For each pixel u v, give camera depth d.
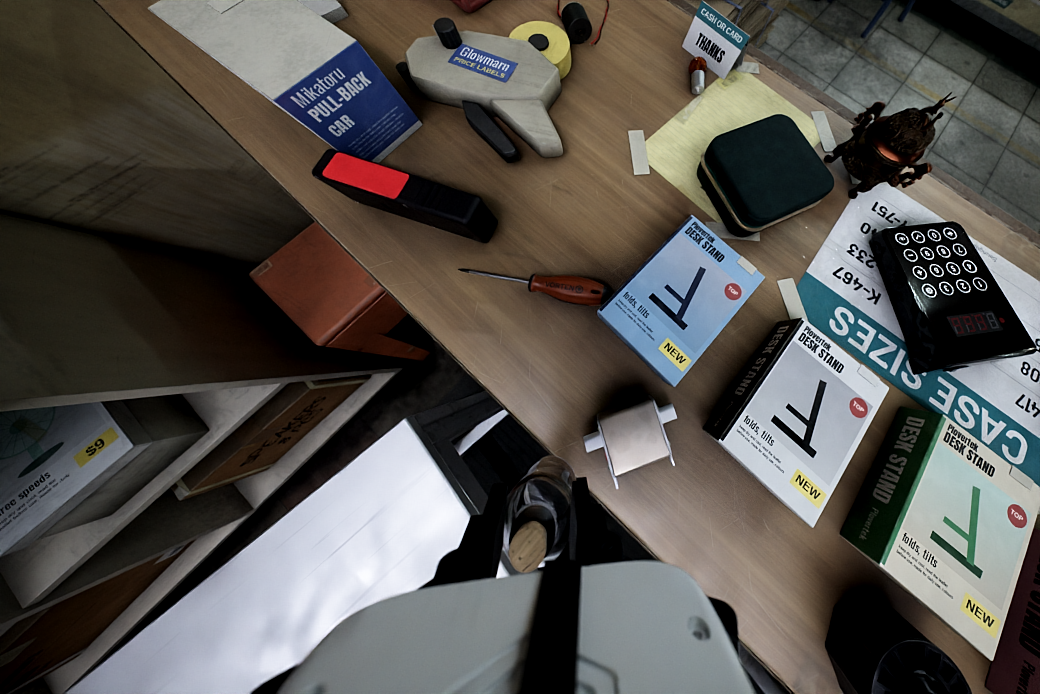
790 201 0.290
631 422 0.251
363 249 0.306
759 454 0.241
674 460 0.271
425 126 0.351
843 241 0.343
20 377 0.367
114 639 0.797
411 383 1.100
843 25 1.772
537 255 0.316
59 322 0.439
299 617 0.284
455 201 0.268
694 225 0.294
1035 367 0.316
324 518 0.306
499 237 0.319
